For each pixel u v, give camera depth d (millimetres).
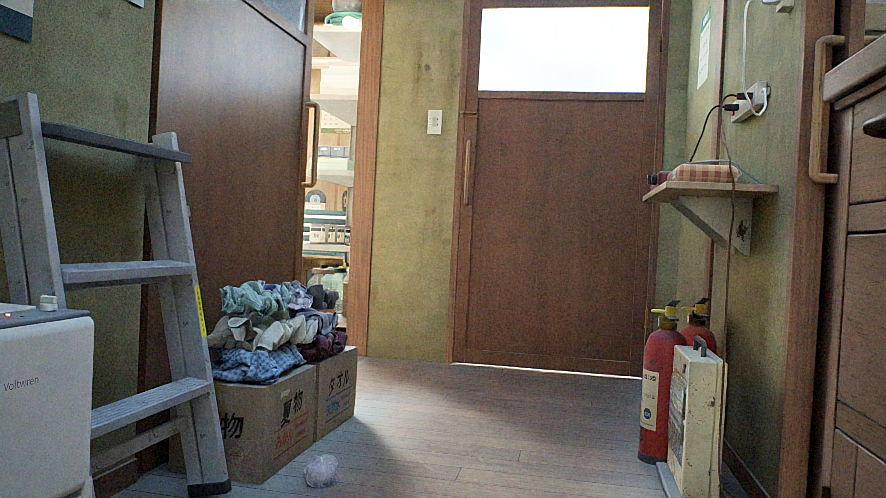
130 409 1253
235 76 2016
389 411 2388
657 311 1939
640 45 3176
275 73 2279
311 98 3845
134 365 1590
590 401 2694
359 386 2752
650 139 3156
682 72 3133
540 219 3264
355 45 4084
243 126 2082
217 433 1525
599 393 2847
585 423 2359
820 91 1437
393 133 3392
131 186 1545
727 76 2283
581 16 3226
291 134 2435
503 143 3295
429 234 3361
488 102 3308
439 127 3341
